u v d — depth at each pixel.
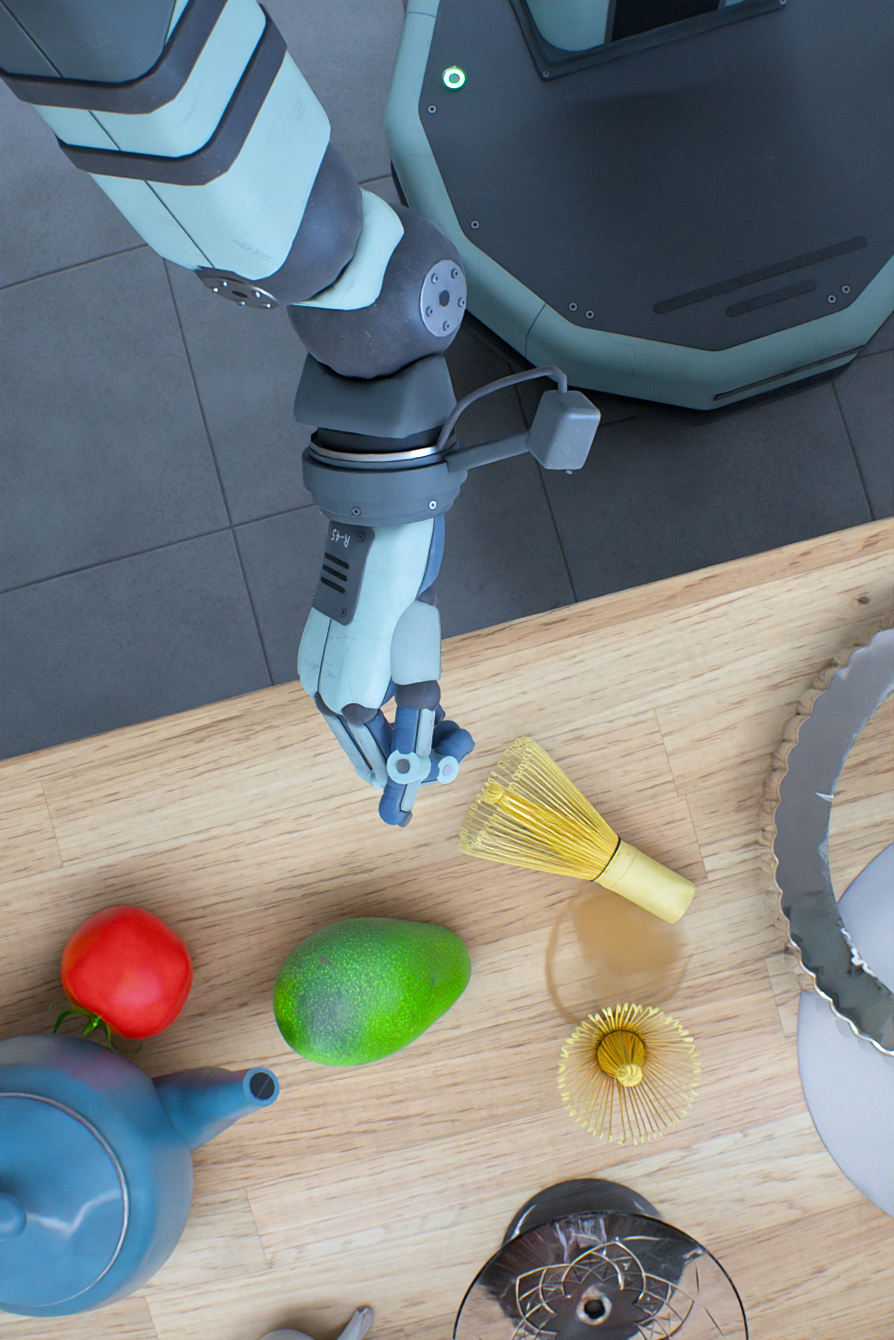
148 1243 0.753
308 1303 0.838
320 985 0.772
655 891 0.824
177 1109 0.787
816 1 1.559
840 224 1.542
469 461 0.716
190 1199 0.791
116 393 1.806
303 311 0.702
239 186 0.585
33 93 0.548
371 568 0.733
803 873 0.817
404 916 0.851
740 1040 0.840
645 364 1.544
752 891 0.846
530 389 1.790
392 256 0.687
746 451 1.776
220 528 1.791
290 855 0.856
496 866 0.851
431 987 0.796
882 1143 0.832
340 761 0.858
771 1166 0.835
